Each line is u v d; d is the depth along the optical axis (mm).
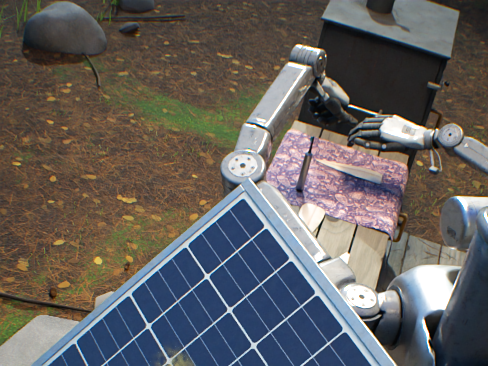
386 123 3195
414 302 2391
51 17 4978
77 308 3634
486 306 2171
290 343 1974
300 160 3375
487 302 2165
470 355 2257
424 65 3442
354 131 3250
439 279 2419
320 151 3445
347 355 1906
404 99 3534
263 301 2044
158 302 2170
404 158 3538
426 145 3172
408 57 3438
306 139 3484
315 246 2519
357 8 3534
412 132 3181
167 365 2091
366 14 3510
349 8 3518
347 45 3459
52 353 2252
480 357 2261
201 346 2070
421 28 3525
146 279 2213
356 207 3239
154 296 2182
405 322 2426
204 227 2196
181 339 2101
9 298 3606
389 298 2446
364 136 3207
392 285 2510
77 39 5040
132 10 5615
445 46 3453
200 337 2081
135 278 2226
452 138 3120
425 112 3553
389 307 2435
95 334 2217
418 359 2315
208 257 2156
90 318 2240
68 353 2232
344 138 3550
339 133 3667
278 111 2729
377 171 3430
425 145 3177
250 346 2015
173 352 2097
